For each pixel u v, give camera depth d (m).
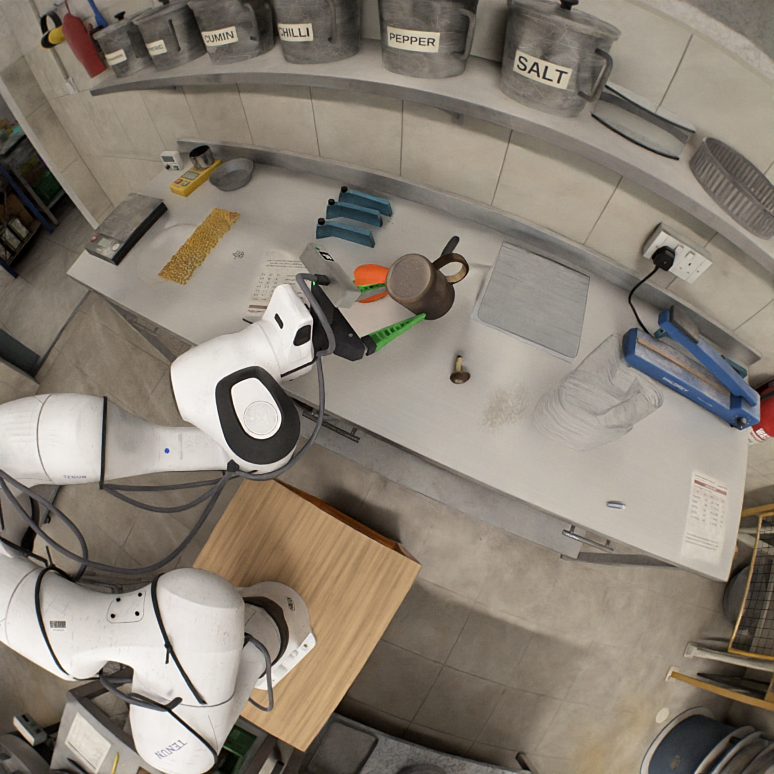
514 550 1.379
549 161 0.641
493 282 0.790
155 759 0.193
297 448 1.547
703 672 1.055
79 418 0.309
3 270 2.094
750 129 0.323
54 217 2.163
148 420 1.589
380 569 0.620
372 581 0.612
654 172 0.371
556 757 0.986
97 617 0.238
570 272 0.807
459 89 0.429
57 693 0.996
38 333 1.808
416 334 0.747
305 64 0.479
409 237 0.850
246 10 0.414
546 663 1.184
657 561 0.767
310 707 0.514
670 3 0.236
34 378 1.681
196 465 0.450
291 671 0.542
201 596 0.278
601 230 0.719
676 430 0.663
